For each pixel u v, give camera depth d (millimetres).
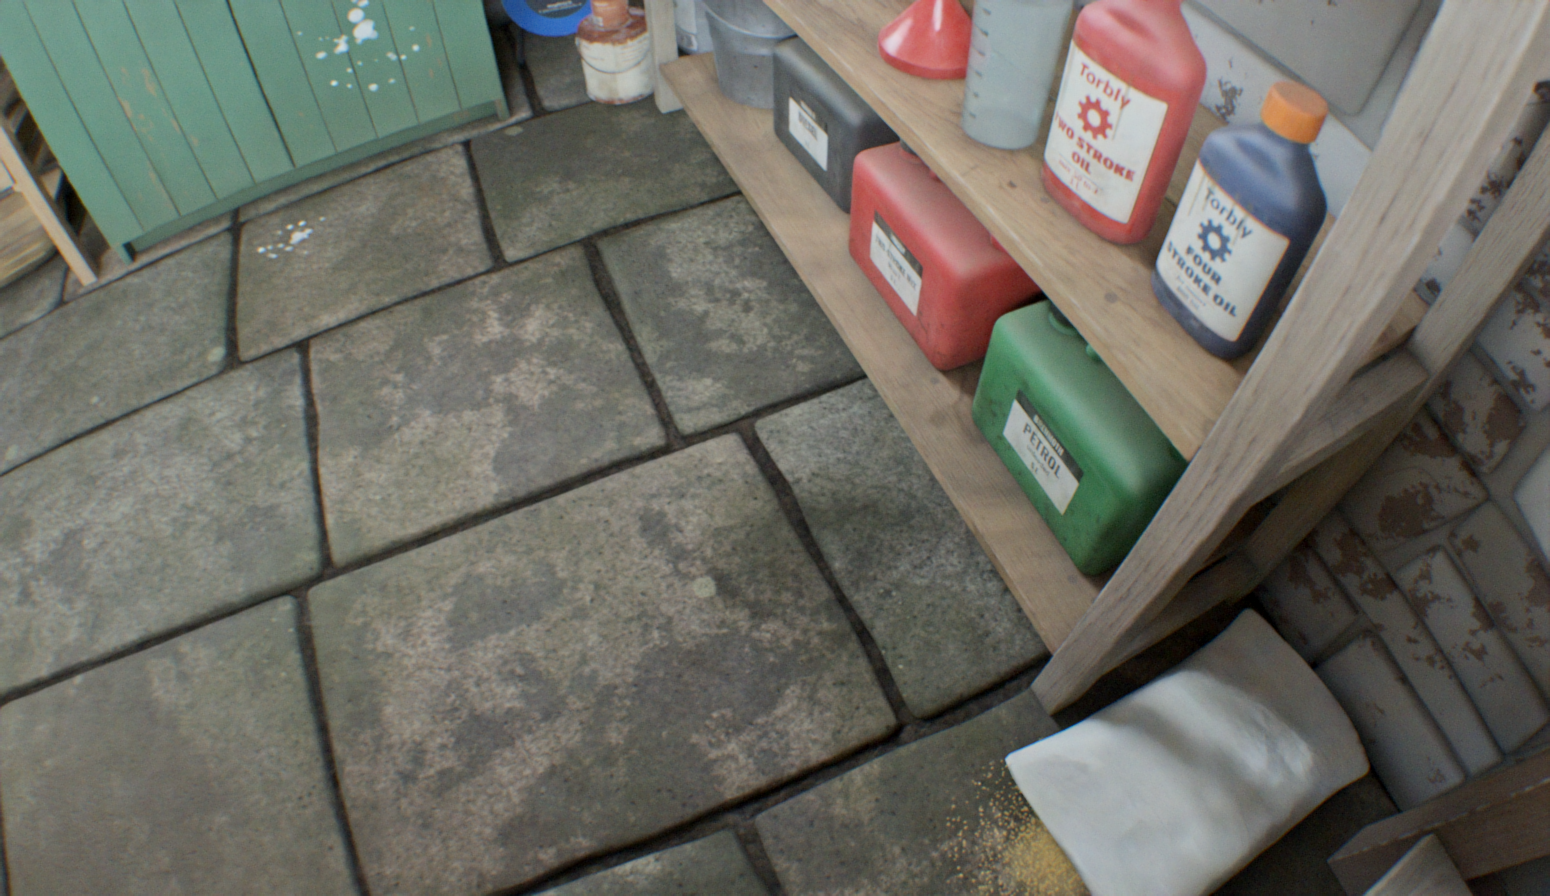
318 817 799
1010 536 925
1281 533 869
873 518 1074
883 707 925
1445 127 292
